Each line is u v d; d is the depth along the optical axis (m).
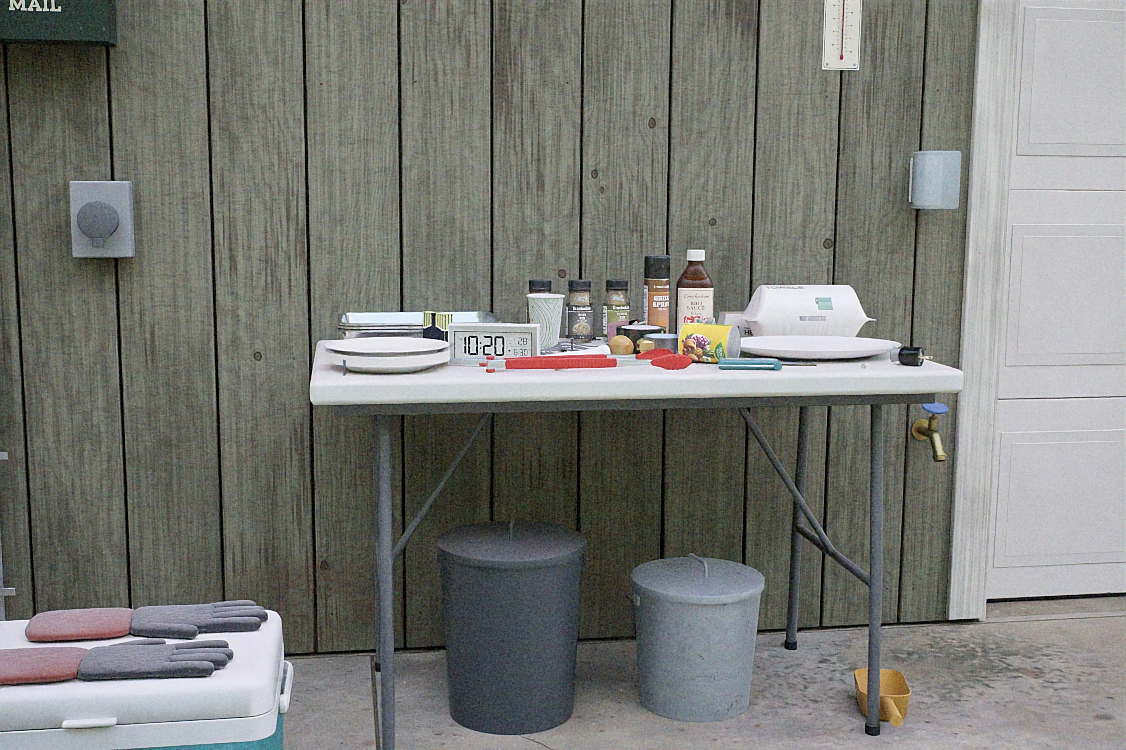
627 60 2.928
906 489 3.198
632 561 3.102
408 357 2.324
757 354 2.576
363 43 2.826
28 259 2.772
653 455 3.073
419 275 2.918
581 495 3.057
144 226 2.803
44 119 2.738
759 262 3.049
